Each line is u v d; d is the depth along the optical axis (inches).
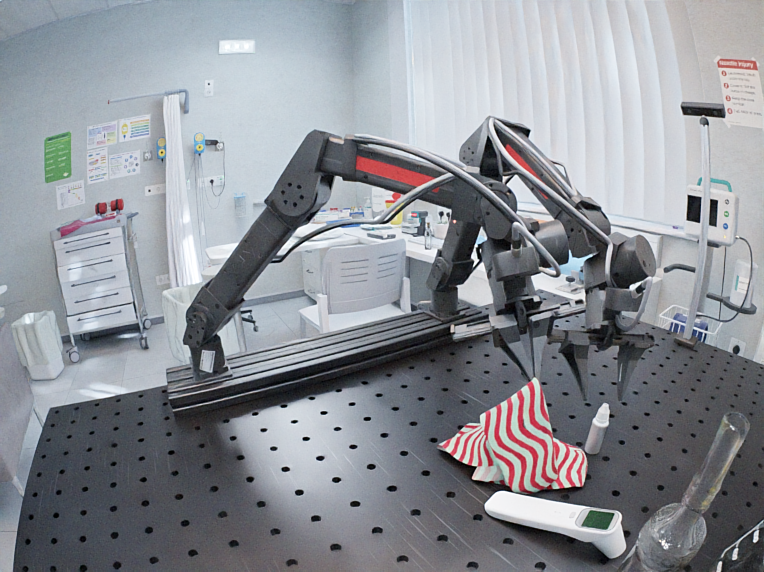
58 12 63.85
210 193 122.37
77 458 16.15
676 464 14.95
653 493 13.58
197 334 22.47
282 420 22.57
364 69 128.37
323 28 124.42
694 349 27.14
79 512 12.26
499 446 15.76
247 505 15.47
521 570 11.45
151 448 18.62
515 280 17.09
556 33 63.43
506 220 17.91
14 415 37.11
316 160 18.21
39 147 82.79
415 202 117.90
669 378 23.47
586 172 66.70
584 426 20.12
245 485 16.81
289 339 110.38
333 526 14.59
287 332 115.41
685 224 38.95
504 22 73.34
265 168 130.18
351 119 141.43
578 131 66.91
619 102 57.33
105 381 81.49
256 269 21.21
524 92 75.41
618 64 52.59
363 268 69.06
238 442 20.19
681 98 45.49
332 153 18.62
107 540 11.27
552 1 60.73
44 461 14.88
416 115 110.12
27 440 51.45
